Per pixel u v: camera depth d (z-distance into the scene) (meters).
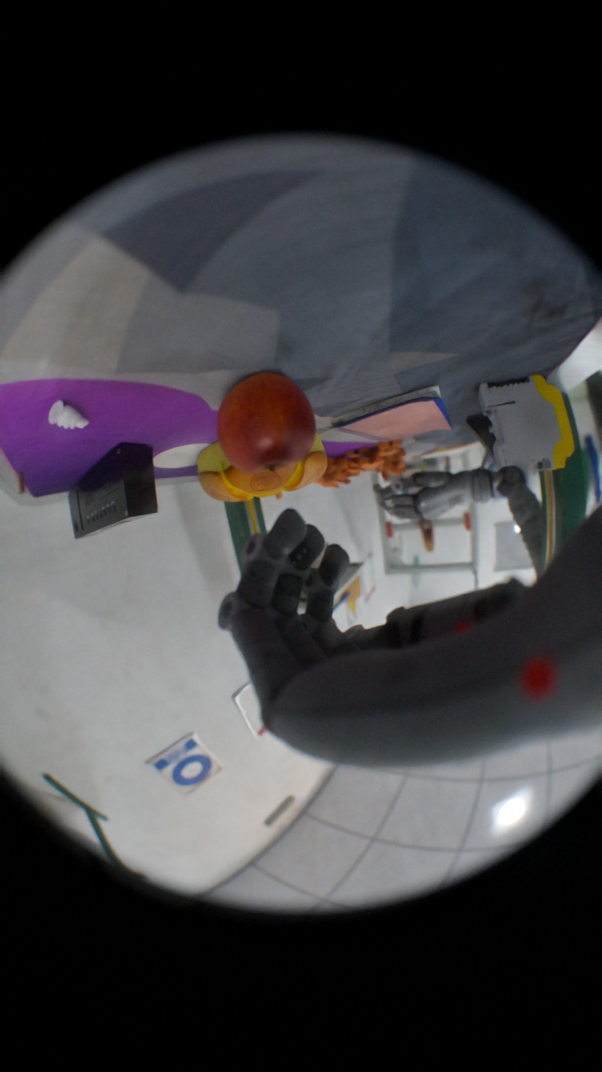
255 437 0.119
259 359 0.114
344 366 0.139
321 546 0.167
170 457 0.257
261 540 0.144
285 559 0.153
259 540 0.146
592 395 0.681
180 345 0.081
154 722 0.398
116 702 0.337
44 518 0.291
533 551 0.312
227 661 0.661
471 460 2.486
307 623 0.169
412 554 3.233
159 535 0.547
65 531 0.335
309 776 0.875
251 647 0.098
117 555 0.443
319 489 1.280
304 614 0.175
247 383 0.119
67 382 0.061
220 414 0.128
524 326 0.061
